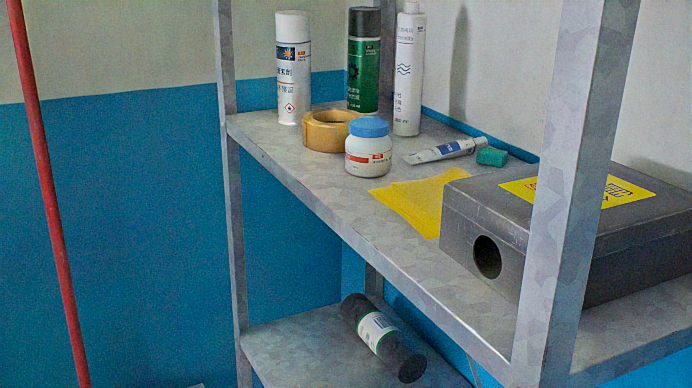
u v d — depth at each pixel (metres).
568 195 0.473
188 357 1.690
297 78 1.178
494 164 1.027
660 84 0.816
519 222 0.642
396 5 1.329
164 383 1.685
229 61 1.239
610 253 0.641
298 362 1.377
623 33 0.434
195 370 1.716
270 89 1.520
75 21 1.271
